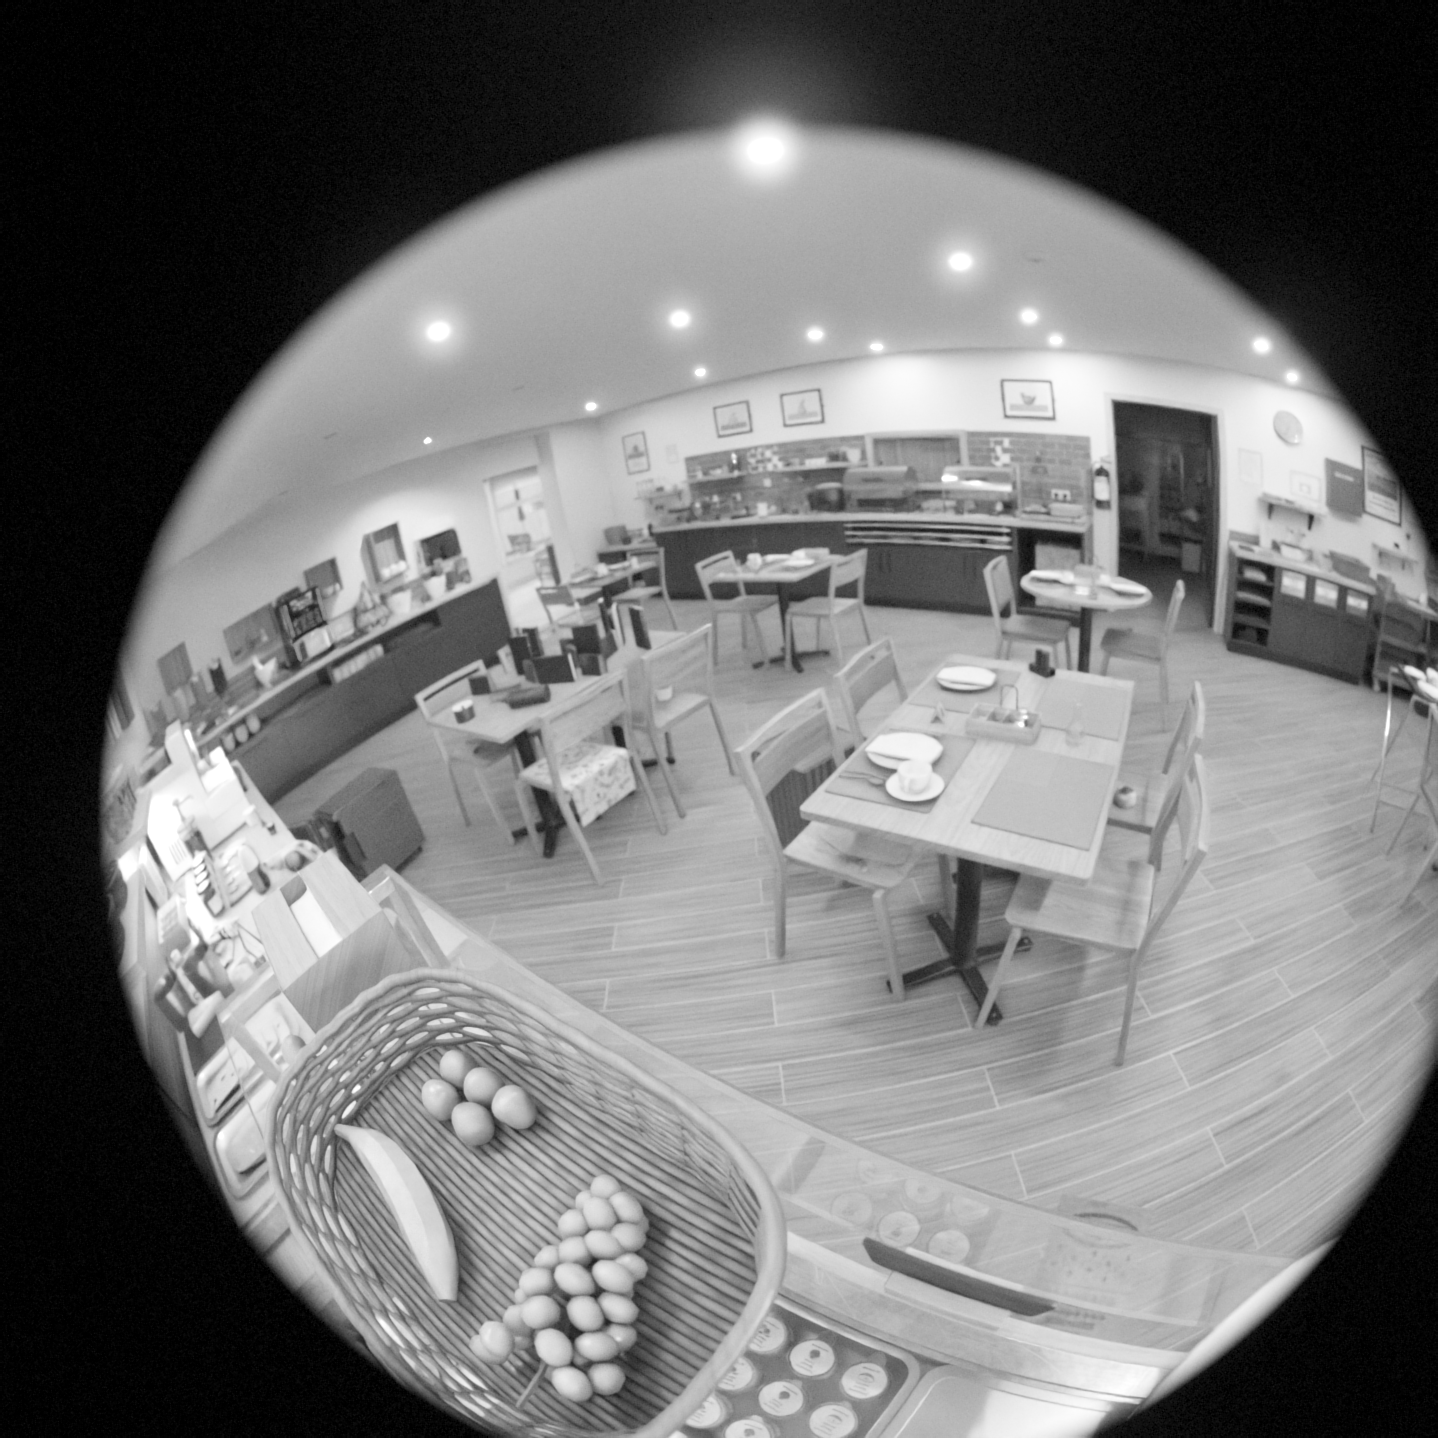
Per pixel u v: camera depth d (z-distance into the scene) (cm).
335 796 268.6
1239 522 390.6
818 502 549.5
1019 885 169.6
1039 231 130.2
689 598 687.4
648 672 266.5
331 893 44.9
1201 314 185.7
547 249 119.2
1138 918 150.7
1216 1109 137.8
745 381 562.9
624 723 266.9
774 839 189.4
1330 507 314.9
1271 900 199.8
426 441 422.3
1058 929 153.2
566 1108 35.7
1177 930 200.1
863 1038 187.8
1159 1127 139.7
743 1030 196.3
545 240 111.4
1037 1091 160.7
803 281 216.1
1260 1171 115.2
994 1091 163.8
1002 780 161.5
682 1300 24.6
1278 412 304.6
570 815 251.7
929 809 154.9
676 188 96.9
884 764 172.0
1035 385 425.2
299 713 417.7
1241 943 186.9
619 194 93.2
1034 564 521.8
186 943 114.6
